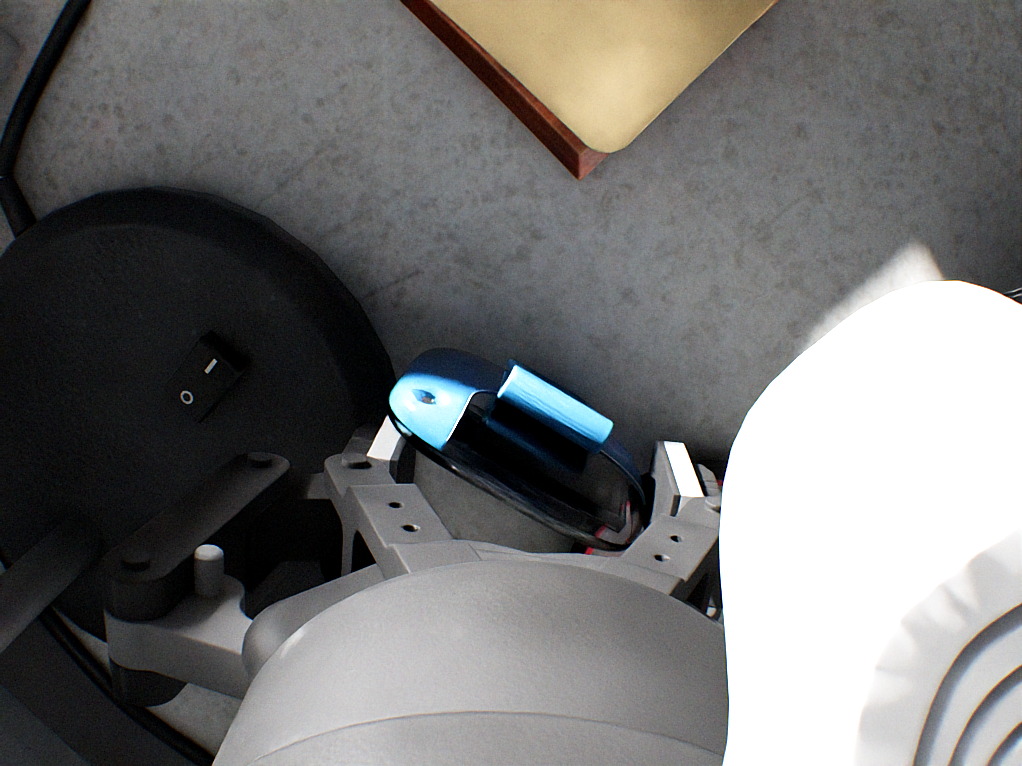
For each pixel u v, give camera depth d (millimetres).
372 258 252
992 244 233
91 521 257
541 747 71
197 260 234
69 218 238
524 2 156
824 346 52
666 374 253
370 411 243
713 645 98
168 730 299
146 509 254
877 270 239
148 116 247
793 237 239
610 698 80
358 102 241
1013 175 227
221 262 233
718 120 233
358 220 249
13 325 244
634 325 250
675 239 242
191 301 237
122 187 253
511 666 83
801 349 247
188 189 251
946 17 217
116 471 251
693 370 251
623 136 162
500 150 241
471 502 268
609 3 154
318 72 239
